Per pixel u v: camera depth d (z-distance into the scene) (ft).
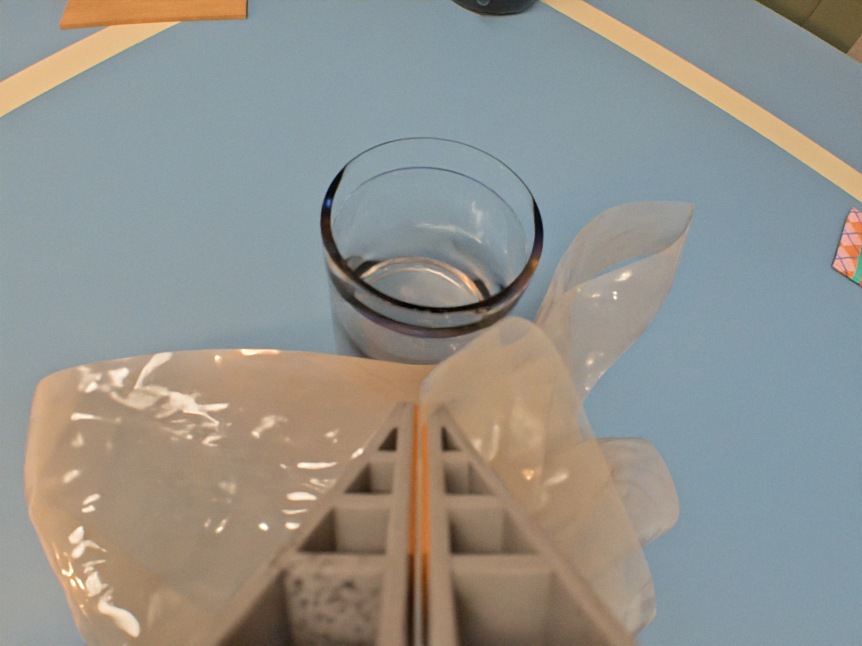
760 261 1.144
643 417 0.928
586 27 1.508
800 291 1.117
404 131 1.200
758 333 1.048
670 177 1.236
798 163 1.334
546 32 1.467
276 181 1.086
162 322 0.905
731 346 1.024
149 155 1.082
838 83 1.570
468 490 0.332
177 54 1.246
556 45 1.441
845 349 1.057
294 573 0.226
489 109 1.272
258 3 1.382
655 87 1.406
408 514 0.268
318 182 1.097
